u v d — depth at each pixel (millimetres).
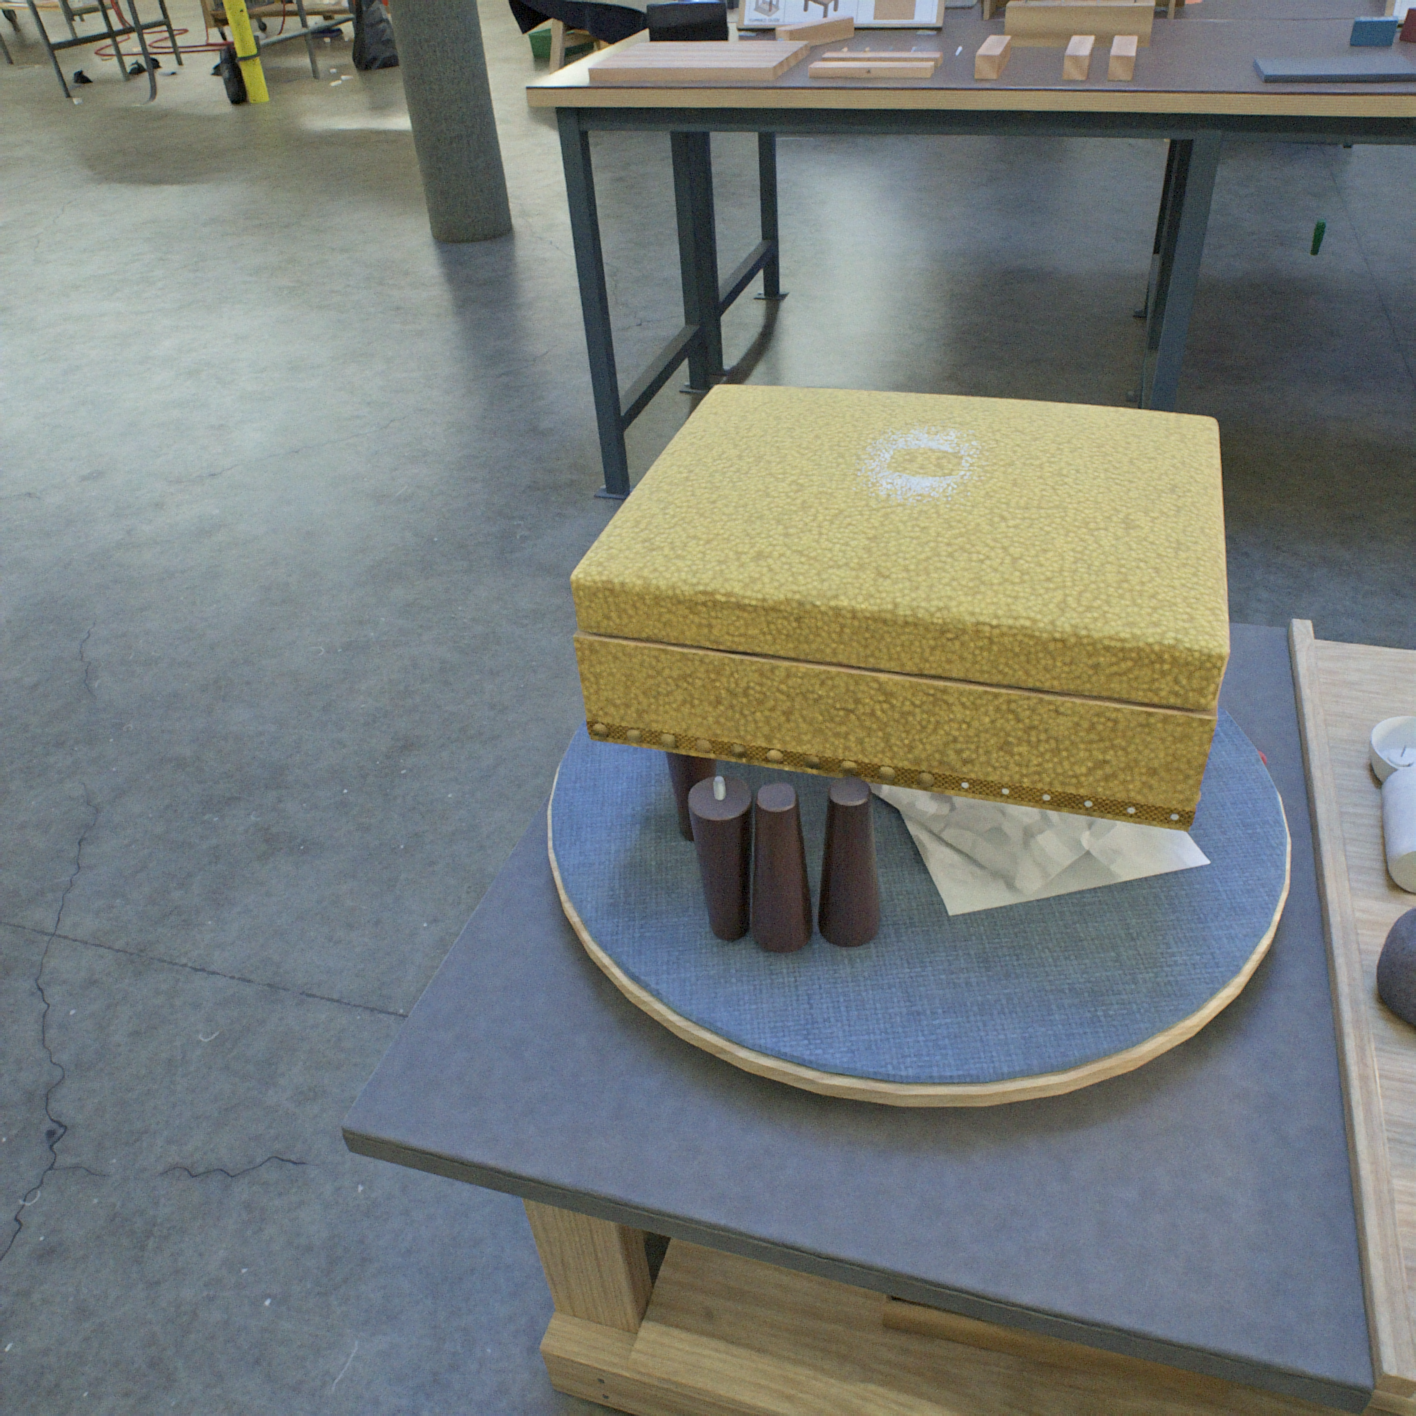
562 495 2753
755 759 787
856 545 726
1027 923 835
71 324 3919
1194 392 3031
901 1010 781
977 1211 729
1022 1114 781
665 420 3062
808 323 3572
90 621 2407
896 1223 726
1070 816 917
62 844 1873
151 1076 1513
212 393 3357
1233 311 3474
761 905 785
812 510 759
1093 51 2204
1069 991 787
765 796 743
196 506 2796
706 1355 1053
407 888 1758
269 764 2009
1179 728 678
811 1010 784
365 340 3639
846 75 2097
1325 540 2420
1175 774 699
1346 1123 765
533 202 4837
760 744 779
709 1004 792
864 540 729
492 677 2181
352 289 4047
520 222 4609
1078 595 680
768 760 784
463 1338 1232
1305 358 3173
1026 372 3189
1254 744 1066
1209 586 688
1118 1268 696
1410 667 1159
